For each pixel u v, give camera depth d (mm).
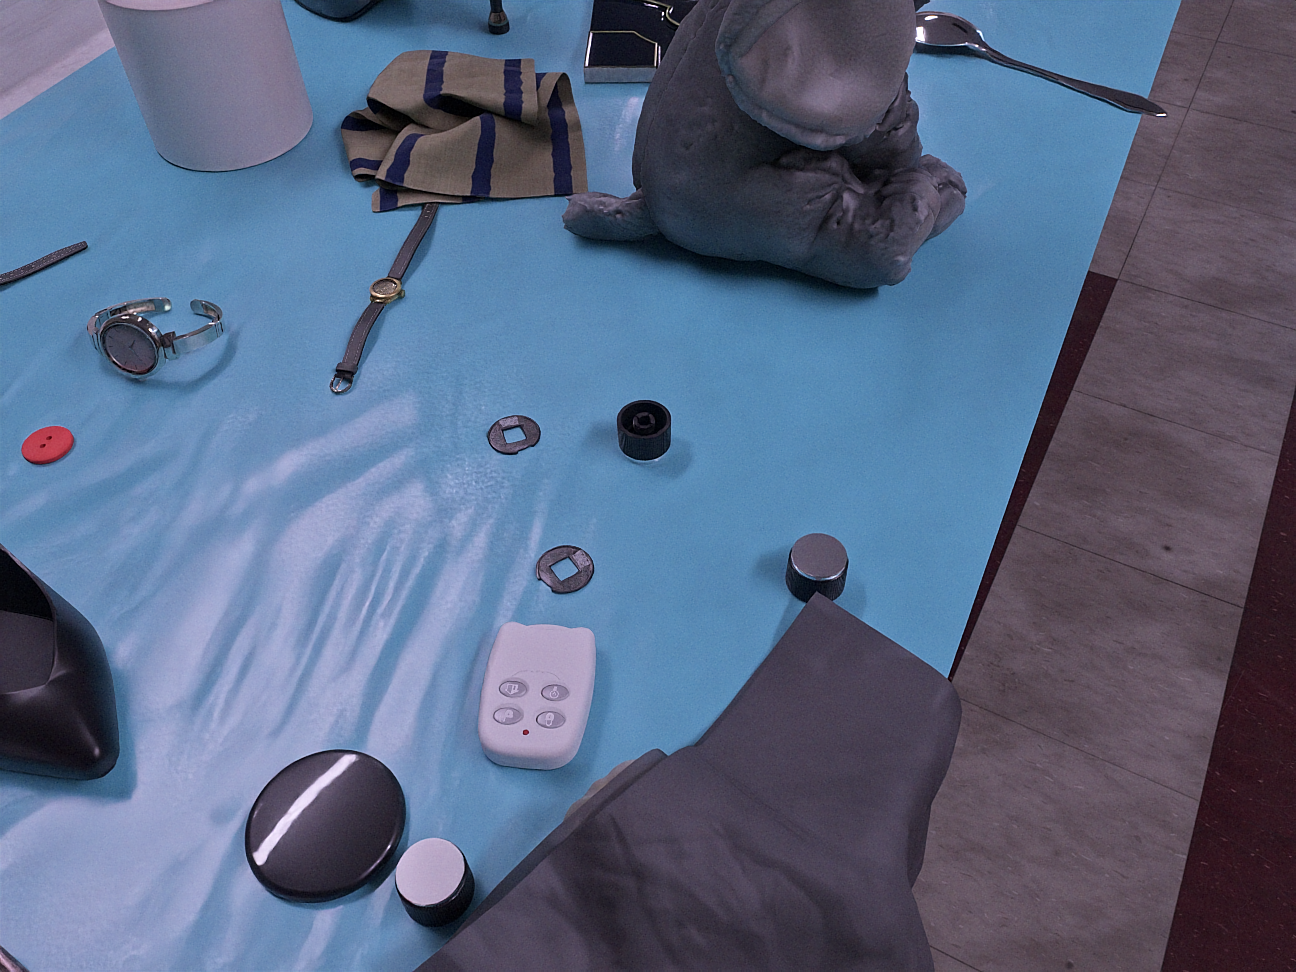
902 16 493
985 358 556
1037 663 1404
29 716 402
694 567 474
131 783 414
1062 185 650
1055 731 1342
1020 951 1176
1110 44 755
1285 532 1532
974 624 1443
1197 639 1423
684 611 460
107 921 381
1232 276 1891
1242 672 1390
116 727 418
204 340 553
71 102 730
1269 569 1492
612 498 500
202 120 648
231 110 648
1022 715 1356
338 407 541
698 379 550
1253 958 1167
